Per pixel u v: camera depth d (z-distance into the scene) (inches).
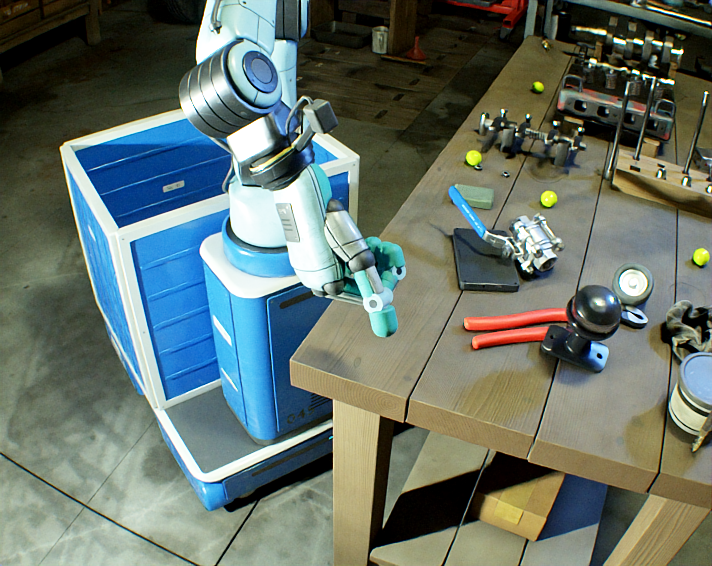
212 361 59.51
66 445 63.09
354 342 32.39
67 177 59.53
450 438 52.66
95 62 151.94
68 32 175.23
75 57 155.96
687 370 28.06
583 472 28.09
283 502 60.05
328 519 58.82
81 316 78.82
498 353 32.12
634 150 50.92
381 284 25.08
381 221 97.62
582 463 27.78
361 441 36.85
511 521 44.59
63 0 146.75
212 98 22.33
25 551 52.54
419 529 45.83
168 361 56.46
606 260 38.58
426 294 35.45
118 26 176.95
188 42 162.08
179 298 53.51
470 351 32.17
